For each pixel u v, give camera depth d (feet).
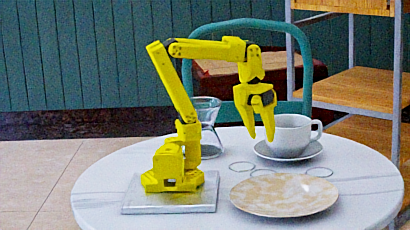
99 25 12.951
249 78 3.995
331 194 3.784
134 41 13.031
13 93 13.433
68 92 13.368
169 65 3.852
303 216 3.661
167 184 3.975
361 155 4.454
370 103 8.315
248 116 4.159
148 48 3.893
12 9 12.944
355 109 8.426
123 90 13.298
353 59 10.070
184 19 12.835
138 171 4.401
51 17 12.952
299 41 6.126
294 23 8.802
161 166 3.868
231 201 3.746
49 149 12.129
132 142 12.259
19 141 12.629
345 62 12.910
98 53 13.110
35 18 12.973
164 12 12.816
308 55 6.122
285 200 3.827
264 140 4.652
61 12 12.914
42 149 12.147
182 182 3.921
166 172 3.877
